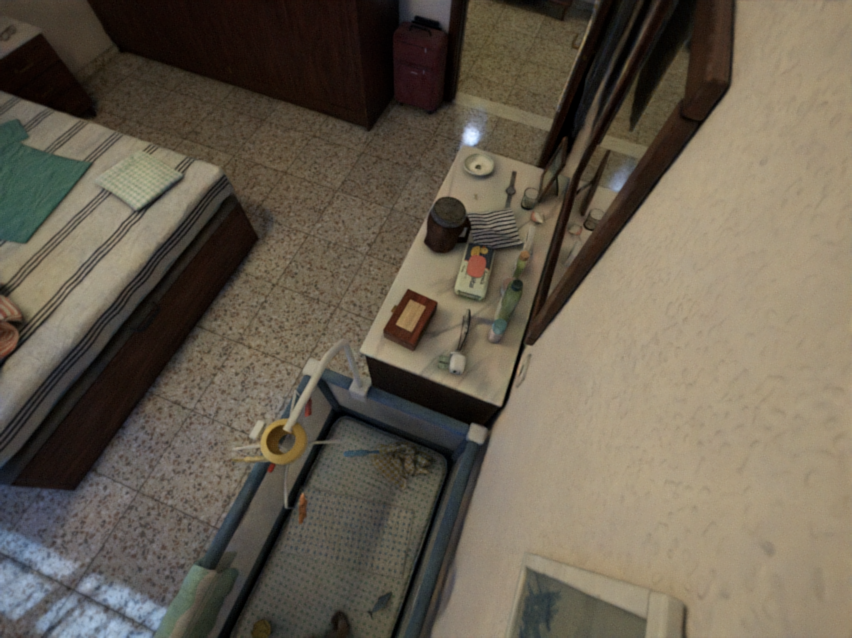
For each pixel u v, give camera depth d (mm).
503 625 545
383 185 2741
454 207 1313
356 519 1658
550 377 796
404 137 2964
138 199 1783
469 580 852
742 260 312
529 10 3846
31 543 1715
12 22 2389
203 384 2062
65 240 1710
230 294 2302
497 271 1417
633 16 1651
